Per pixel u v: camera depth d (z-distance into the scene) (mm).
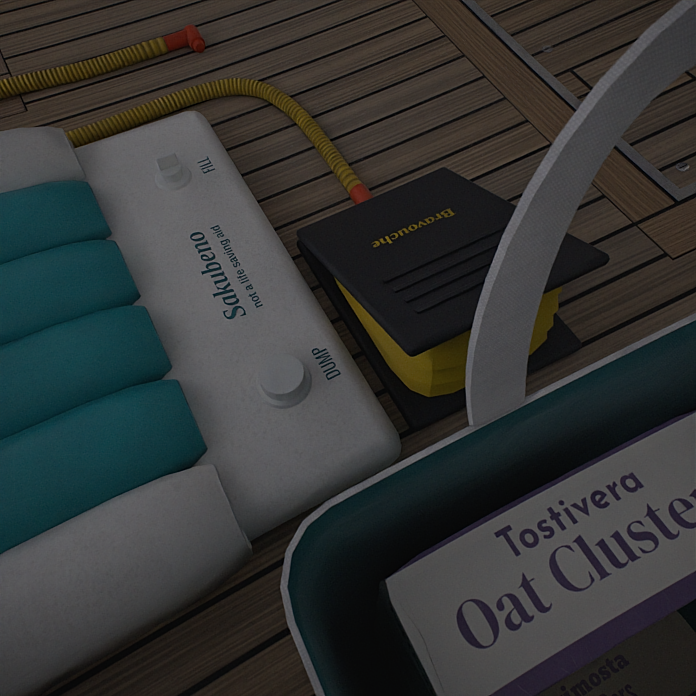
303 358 581
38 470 492
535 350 617
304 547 240
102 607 448
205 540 473
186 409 538
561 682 367
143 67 880
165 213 679
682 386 363
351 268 597
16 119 831
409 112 819
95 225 650
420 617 261
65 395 538
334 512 245
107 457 500
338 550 292
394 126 808
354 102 833
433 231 617
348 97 838
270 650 505
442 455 256
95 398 548
